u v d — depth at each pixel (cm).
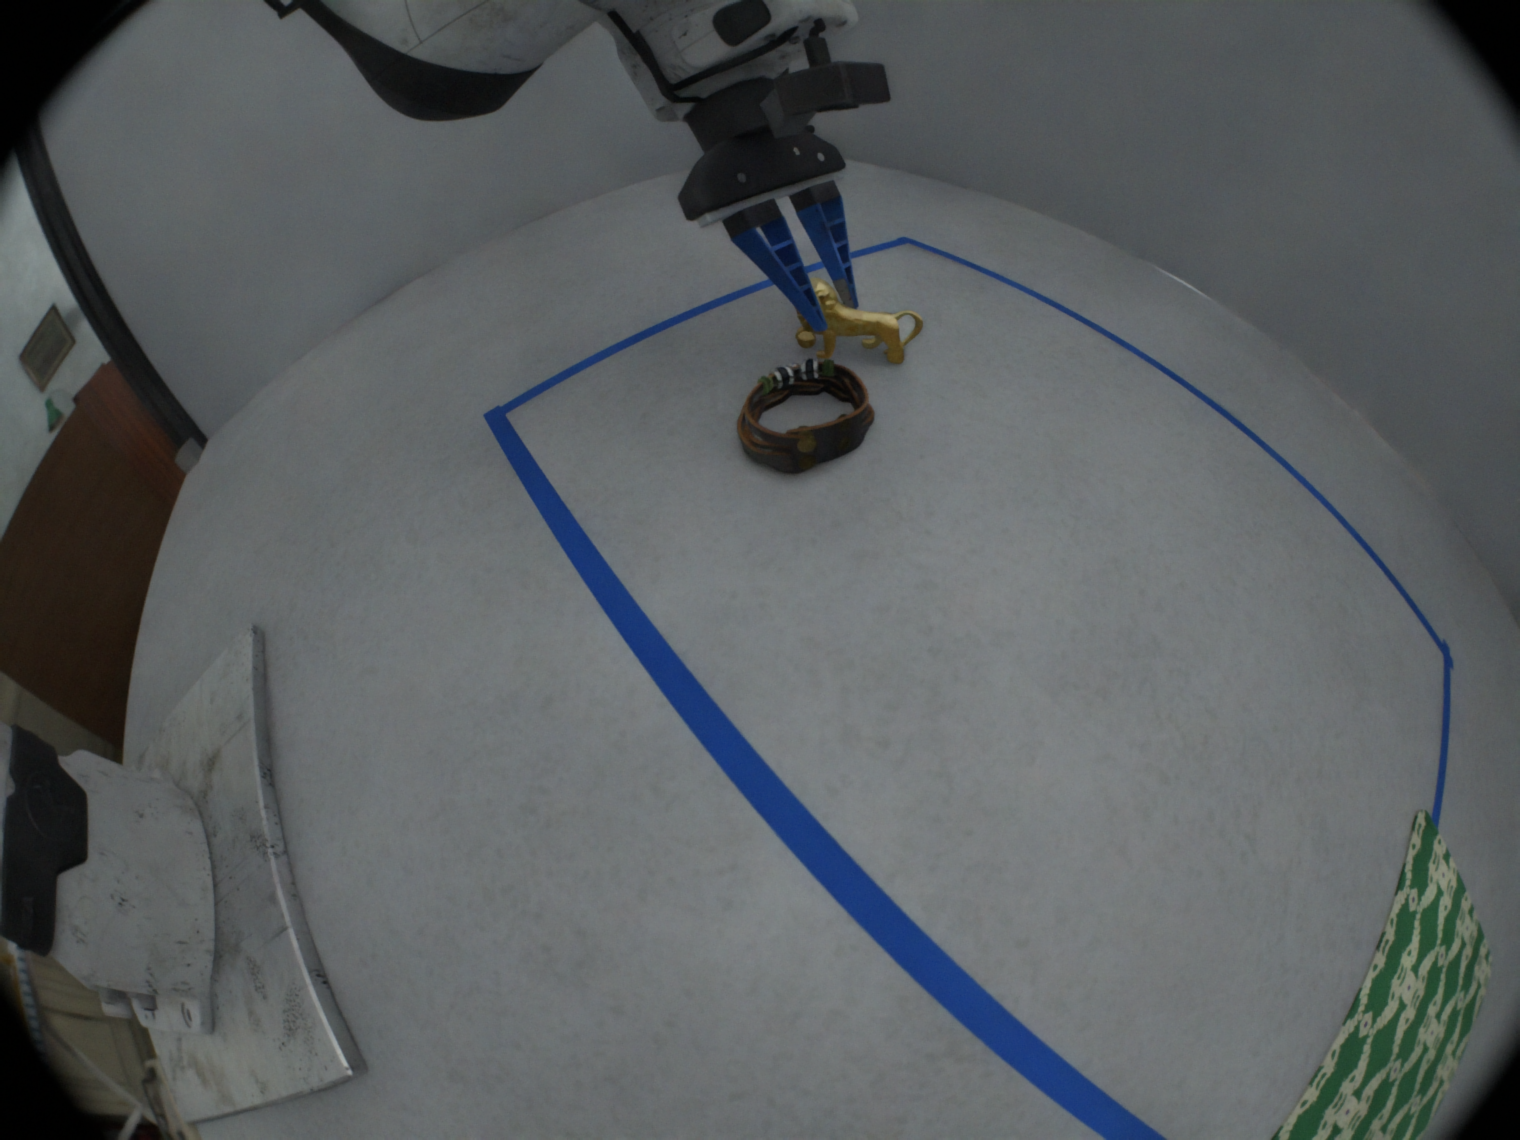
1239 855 13.0
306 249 41.1
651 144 66.9
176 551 29.2
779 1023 12.4
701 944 14.1
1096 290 38.9
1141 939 12.3
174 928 7.6
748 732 18.4
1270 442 26.4
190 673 20.5
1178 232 39.6
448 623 21.8
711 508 24.5
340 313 52.3
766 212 22.4
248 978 9.3
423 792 17.1
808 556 22.6
